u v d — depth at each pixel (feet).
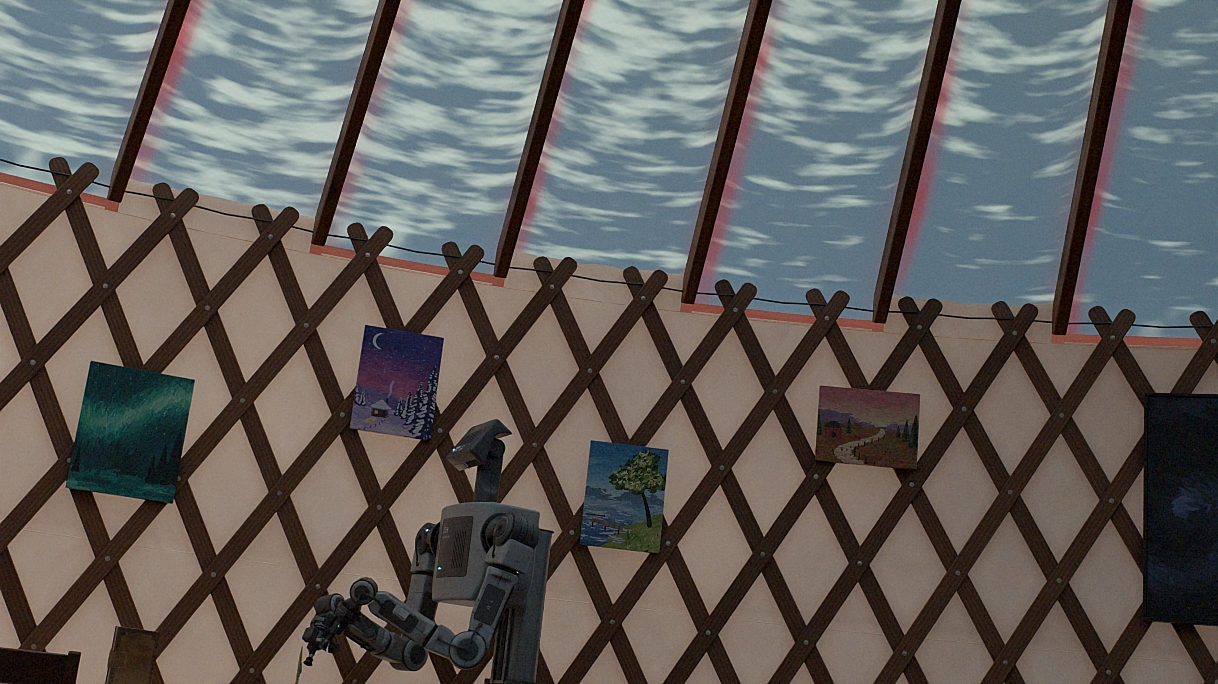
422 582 13.841
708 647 14.851
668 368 15.599
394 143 14.349
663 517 15.194
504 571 12.686
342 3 12.889
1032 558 15.018
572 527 15.034
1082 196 13.774
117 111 13.914
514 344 15.401
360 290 15.275
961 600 14.928
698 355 15.623
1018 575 14.991
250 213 15.048
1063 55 12.904
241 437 14.566
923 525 15.152
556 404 15.324
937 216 14.755
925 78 13.144
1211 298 15.131
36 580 13.562
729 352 15.790
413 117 14.022
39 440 13.813
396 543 14.692
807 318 15.943
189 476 14.185
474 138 14.248
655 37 13.158
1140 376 15.213
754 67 12.992
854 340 15.819
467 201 15.093
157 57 12.856
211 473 14.395
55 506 13.768
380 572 14.684
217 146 14.341
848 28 12.922
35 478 13.733
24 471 13.702
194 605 13.955
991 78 13.203
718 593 15.123
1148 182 13.901
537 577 13.591
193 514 14.158
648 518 15.084
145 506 13.973
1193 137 13.351
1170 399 14.918
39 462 13.777
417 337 15.125
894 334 15.817
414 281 15.456
